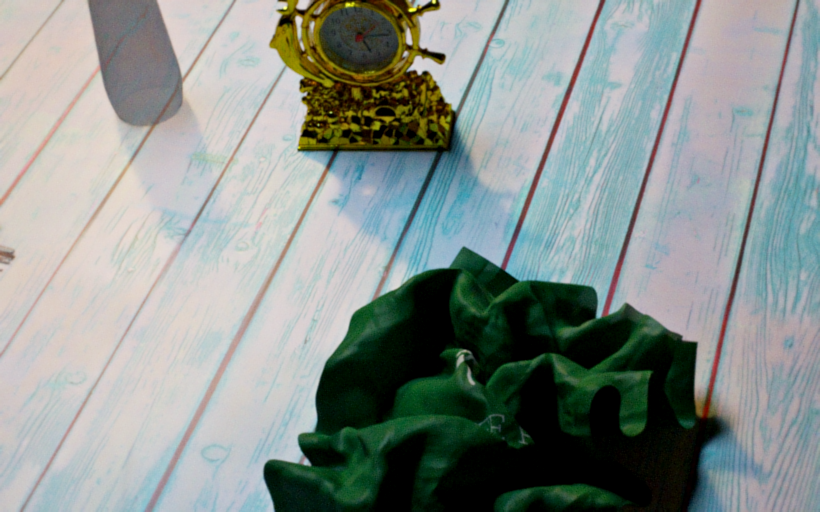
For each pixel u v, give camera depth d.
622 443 0.926
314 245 1.081
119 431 0.972
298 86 1.218
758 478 0.898
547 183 1.105
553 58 1.212
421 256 1.062
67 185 1.155
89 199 1.141
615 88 1.177
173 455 0.953
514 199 1.096
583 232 1.064
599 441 0.929
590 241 1.057
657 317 0.999
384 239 1.078
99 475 0.947
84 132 1.201
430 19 1.267
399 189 1.116
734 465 0.906
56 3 1.339
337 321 1.024
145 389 0.996
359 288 1.045
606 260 1.042
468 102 1.182
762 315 0.991
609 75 1.190
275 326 1.026
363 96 1.129
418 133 1.139
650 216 1.069
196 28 1.290
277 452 0.947
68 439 0.971
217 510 0.919
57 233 1.116
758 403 0.939
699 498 0.892
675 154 1.114
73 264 1.090
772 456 0.909
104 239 1.107
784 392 0.943
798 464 0.903
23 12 1.333
